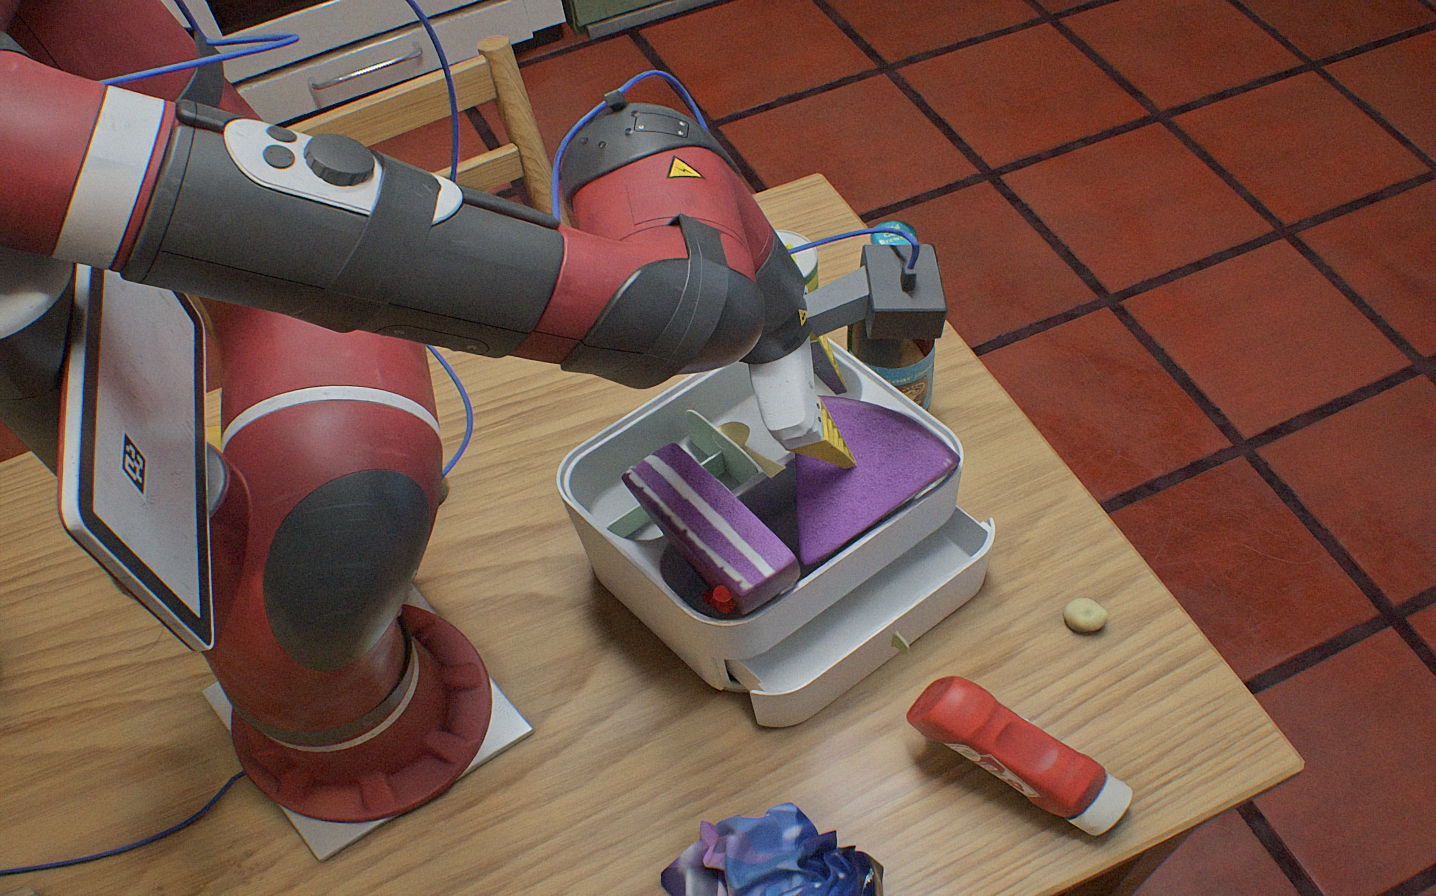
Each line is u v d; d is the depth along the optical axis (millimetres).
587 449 1089
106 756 1114
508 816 1071
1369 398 2152
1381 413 2134
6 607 1204
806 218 1422
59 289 609
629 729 1110
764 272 858
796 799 1068
